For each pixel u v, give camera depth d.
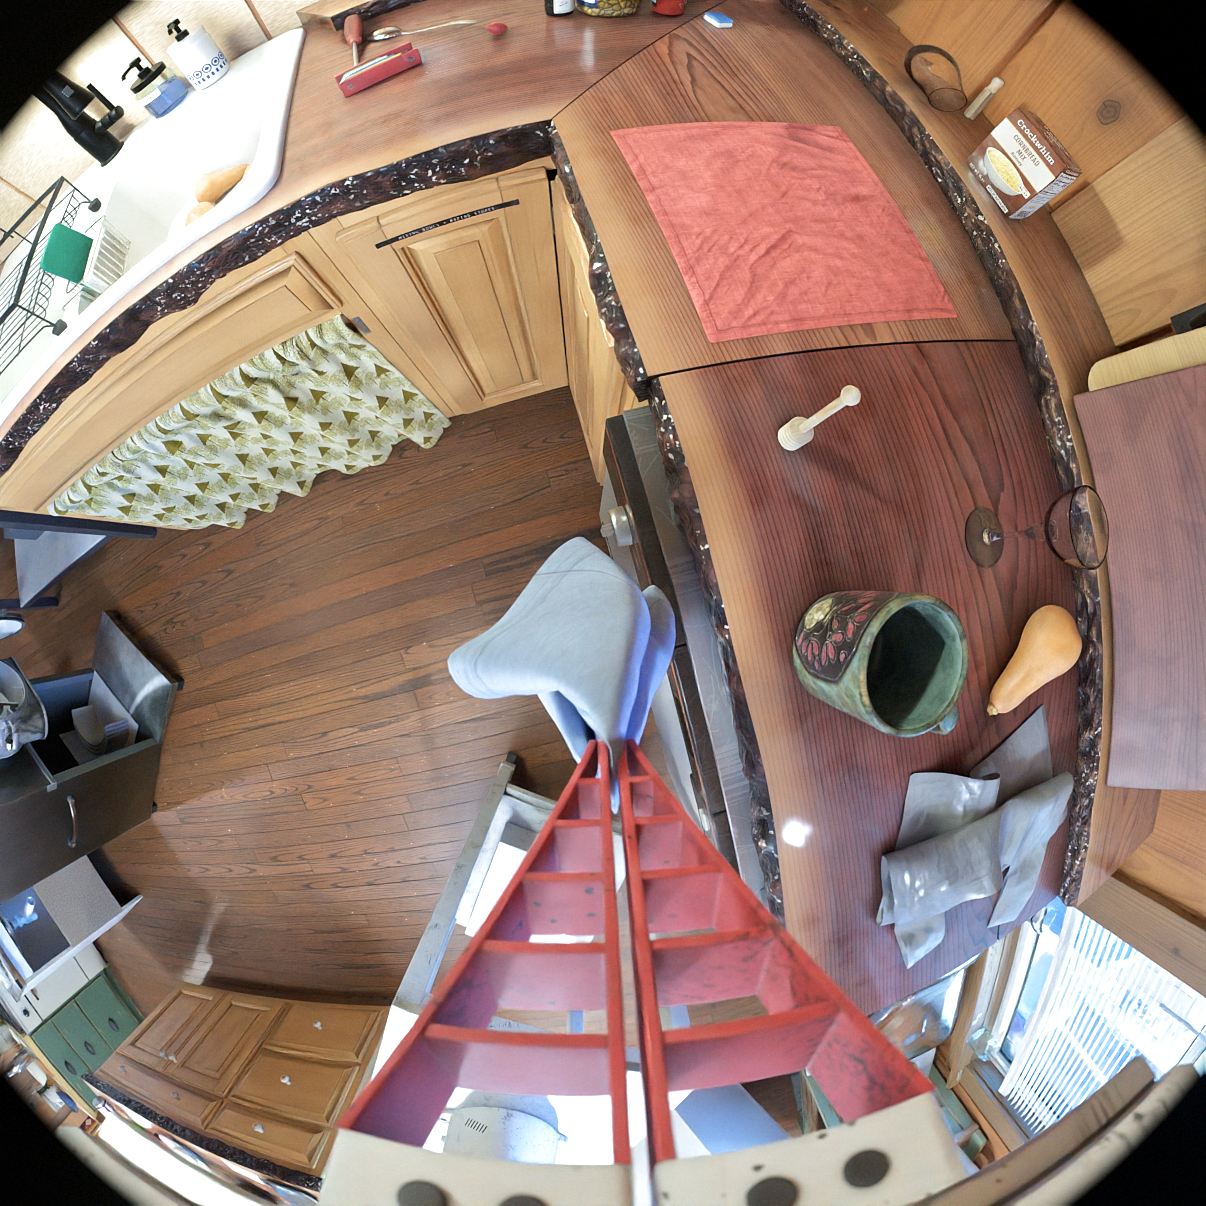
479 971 0.052
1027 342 0.347
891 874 0.361
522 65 0.339
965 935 0.392
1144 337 0.285
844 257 0.358
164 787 1.289
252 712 1.289
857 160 0.353
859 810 0.379
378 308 0.621
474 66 0.338
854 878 0.382
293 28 0.312
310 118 0.334
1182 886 0.278
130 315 0.350
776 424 0.364
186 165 0.426
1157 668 0.286
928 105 0.312
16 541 1.002
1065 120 0.199
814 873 0.381
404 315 0.639
